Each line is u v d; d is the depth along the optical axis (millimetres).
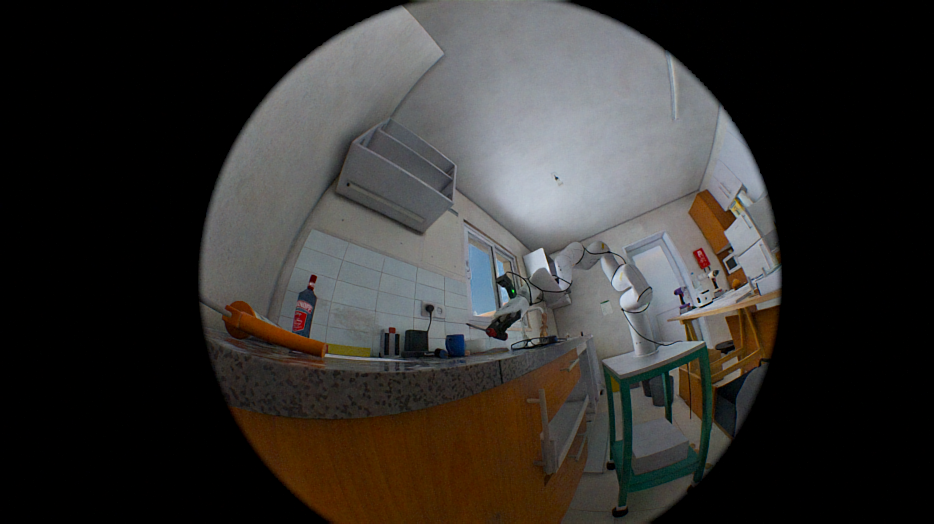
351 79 134
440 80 591
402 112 750
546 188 1637
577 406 579
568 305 2541
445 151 1156
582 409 485
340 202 588
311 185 339
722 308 275
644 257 2015
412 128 896
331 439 56
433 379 141
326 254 493
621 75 402
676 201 1519
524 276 2162
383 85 296
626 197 1682
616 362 566
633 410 902
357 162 471
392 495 56
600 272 2314
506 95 749
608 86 537
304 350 113
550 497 187
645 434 344
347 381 82
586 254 709
